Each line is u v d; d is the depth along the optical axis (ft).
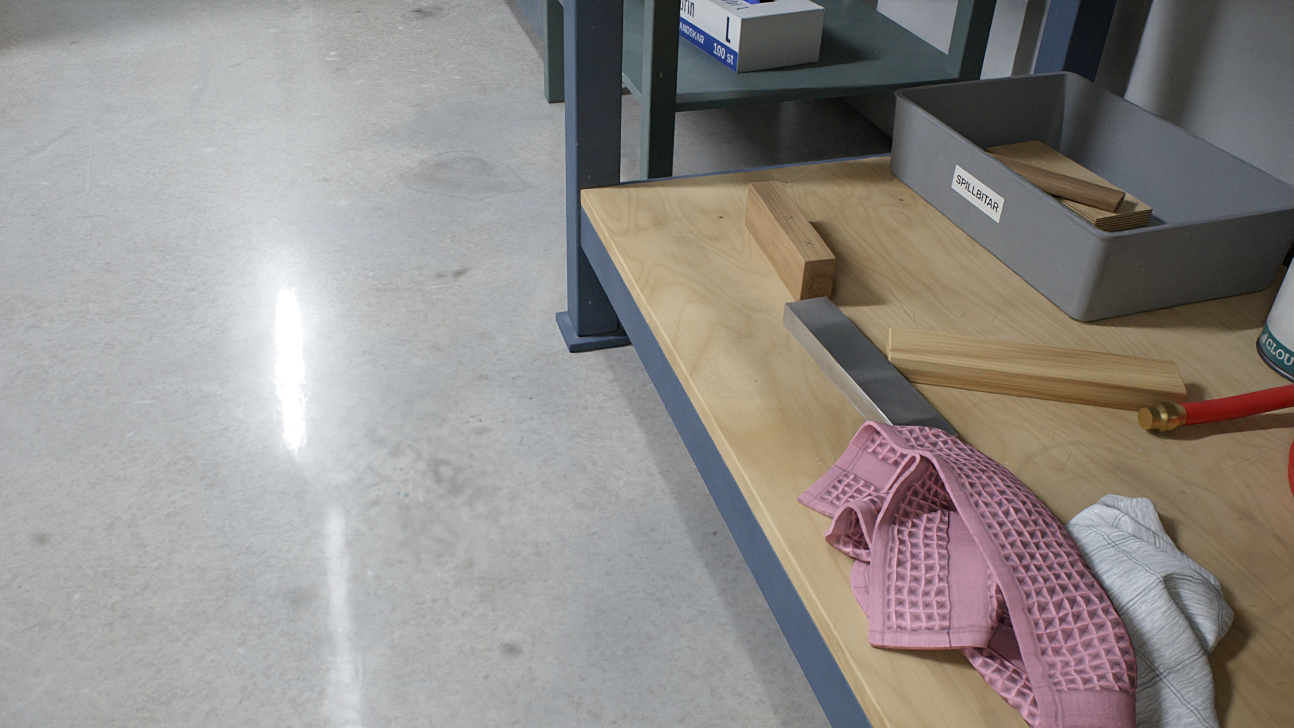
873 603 2.092
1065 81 3.856
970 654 1.992
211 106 6.056
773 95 4.340
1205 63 3.650
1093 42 3.920
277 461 3.501
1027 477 2.462
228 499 3.347
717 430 2.605
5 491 3.369
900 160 3.728
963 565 2.082
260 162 5.435
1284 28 3.333
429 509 3.317
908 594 2.078
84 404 3.746
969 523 2.118
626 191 3.688
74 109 6.001
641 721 2.682
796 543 2.278
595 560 3.143
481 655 2.850
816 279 3.033
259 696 2.735
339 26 7.276
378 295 4.370
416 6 7.671
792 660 2.845
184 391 3.814
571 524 3.268
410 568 3.110
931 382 2.753
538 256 4.652
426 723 2.672
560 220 4.935
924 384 2.762
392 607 2.986
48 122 5.842
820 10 4.535
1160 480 2.458
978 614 2.001
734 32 4.479
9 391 3.805
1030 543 2.089
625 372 3.935
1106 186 3.585
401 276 4.499
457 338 4.112
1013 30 4.629
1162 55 3.831
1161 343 2.931
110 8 7.567
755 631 2.926
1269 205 3.133
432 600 3.008
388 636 2.900
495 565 3.122
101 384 3.844
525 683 2.775
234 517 3.280
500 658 2.842
